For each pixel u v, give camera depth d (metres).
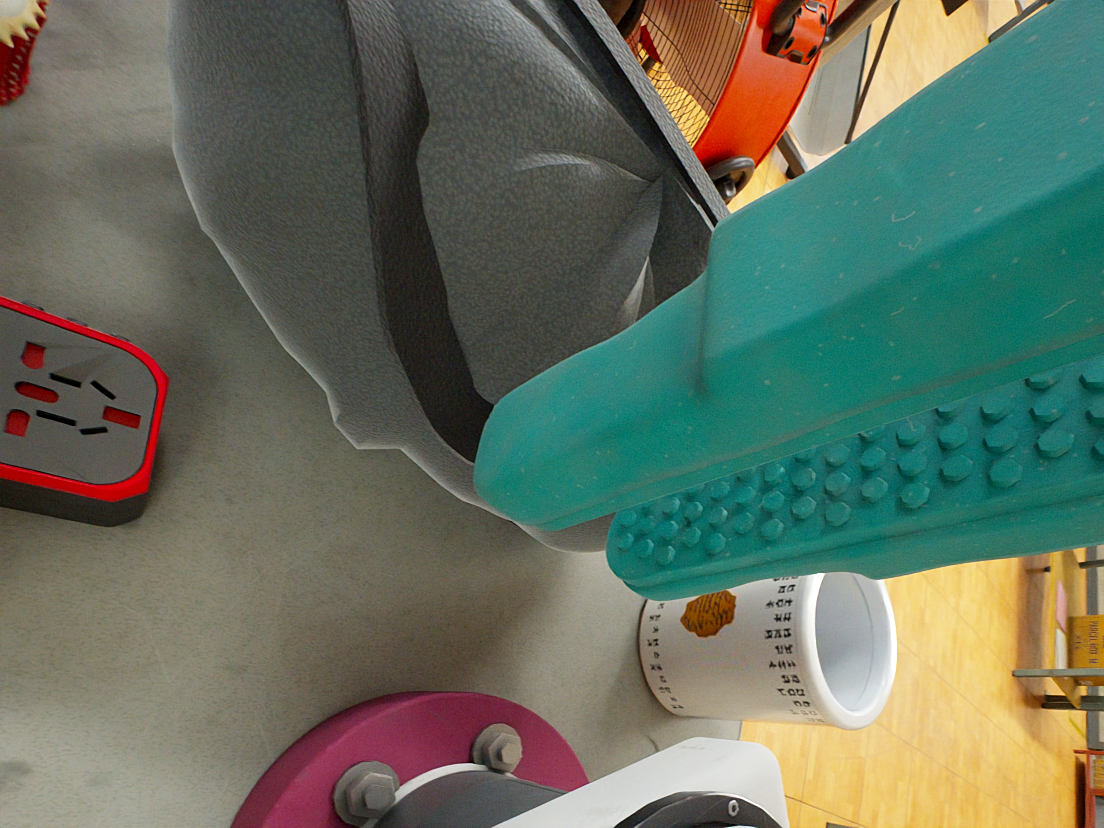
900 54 2.983
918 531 0.065
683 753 0.185
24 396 0.173
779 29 0.790
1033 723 3.643
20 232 0.213
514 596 0.338
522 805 0.193
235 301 0.256
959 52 3.699
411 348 0.199
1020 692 3.510
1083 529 0.059
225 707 0.242
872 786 2.179
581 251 0.195
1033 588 3.881
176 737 0.231
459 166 0.171
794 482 0.074
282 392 0.266
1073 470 0.054
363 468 0.287
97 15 0.233
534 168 0.174
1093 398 0.055
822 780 1.950
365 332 0.216
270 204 0.191
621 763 0.382
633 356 0.058
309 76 0.165
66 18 0.226
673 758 0.182
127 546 0.226
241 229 0.204
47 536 0.211
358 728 0.232
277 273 0.215
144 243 0.237
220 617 0.244
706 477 0.060
